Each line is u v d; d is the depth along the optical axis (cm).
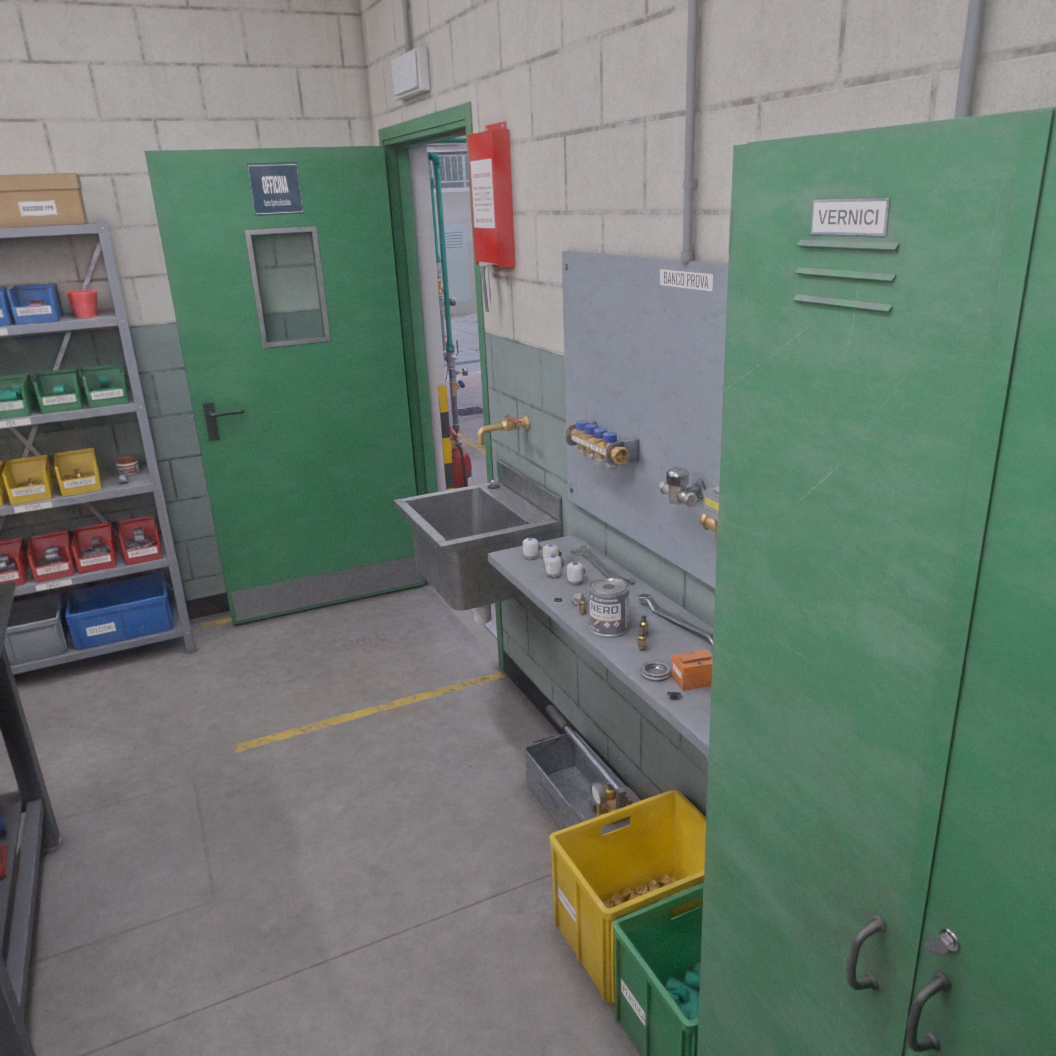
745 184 103.6
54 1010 215.2
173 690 355.7
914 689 94.3
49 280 349.6
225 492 385.6
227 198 349.0
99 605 391.2
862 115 142.2
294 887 250.0
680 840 238.8
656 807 235.0
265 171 351.3
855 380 93.6
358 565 422.1
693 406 197.4
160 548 367.8
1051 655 78.6
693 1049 173.3
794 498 106.2
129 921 240.9
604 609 205.9
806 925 120.8
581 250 234.5
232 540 393.7
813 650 108.4
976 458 81.4
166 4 337.8
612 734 274.8
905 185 83.3
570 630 215.5
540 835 265.5
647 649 202.1
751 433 111.4
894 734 98.4
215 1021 210.1
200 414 371.0
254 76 357.9
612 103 207.7
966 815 91.1
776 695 117.1
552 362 263.6
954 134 77.6
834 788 109.7
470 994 213.8
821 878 115.7
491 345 305.1
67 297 354.1
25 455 364.2
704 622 213.4
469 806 279.6
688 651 200.4
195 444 393.1
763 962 132.9
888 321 88.1
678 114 185.6
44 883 256.2
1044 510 76.5
